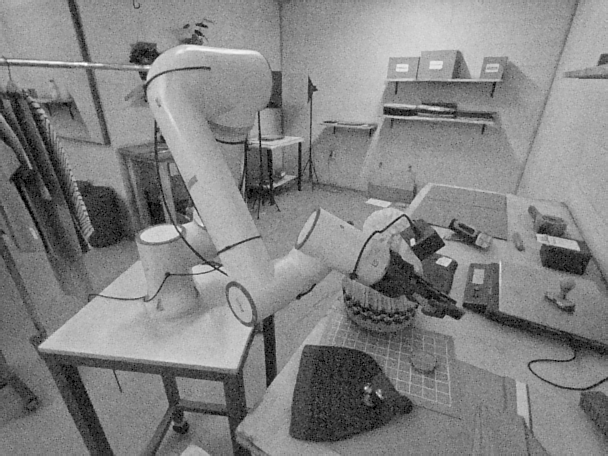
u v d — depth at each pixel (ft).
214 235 1.627
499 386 2.090
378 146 13.990
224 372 2.211
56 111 9.633
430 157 13.057
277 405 1.957
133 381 5.487
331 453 1.707
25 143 4.023
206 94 1.756
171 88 1.613
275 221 11.816
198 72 1.688
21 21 8.789
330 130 14.867
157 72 1.625
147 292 2.669
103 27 8.169
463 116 11.113
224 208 1.605
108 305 2.773
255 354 6.055
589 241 3.938
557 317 2.507
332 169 15.578
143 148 9.266
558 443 1.766
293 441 1.762
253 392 5.316
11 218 4.441
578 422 1.877
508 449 1.689
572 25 9.349
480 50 10.934
